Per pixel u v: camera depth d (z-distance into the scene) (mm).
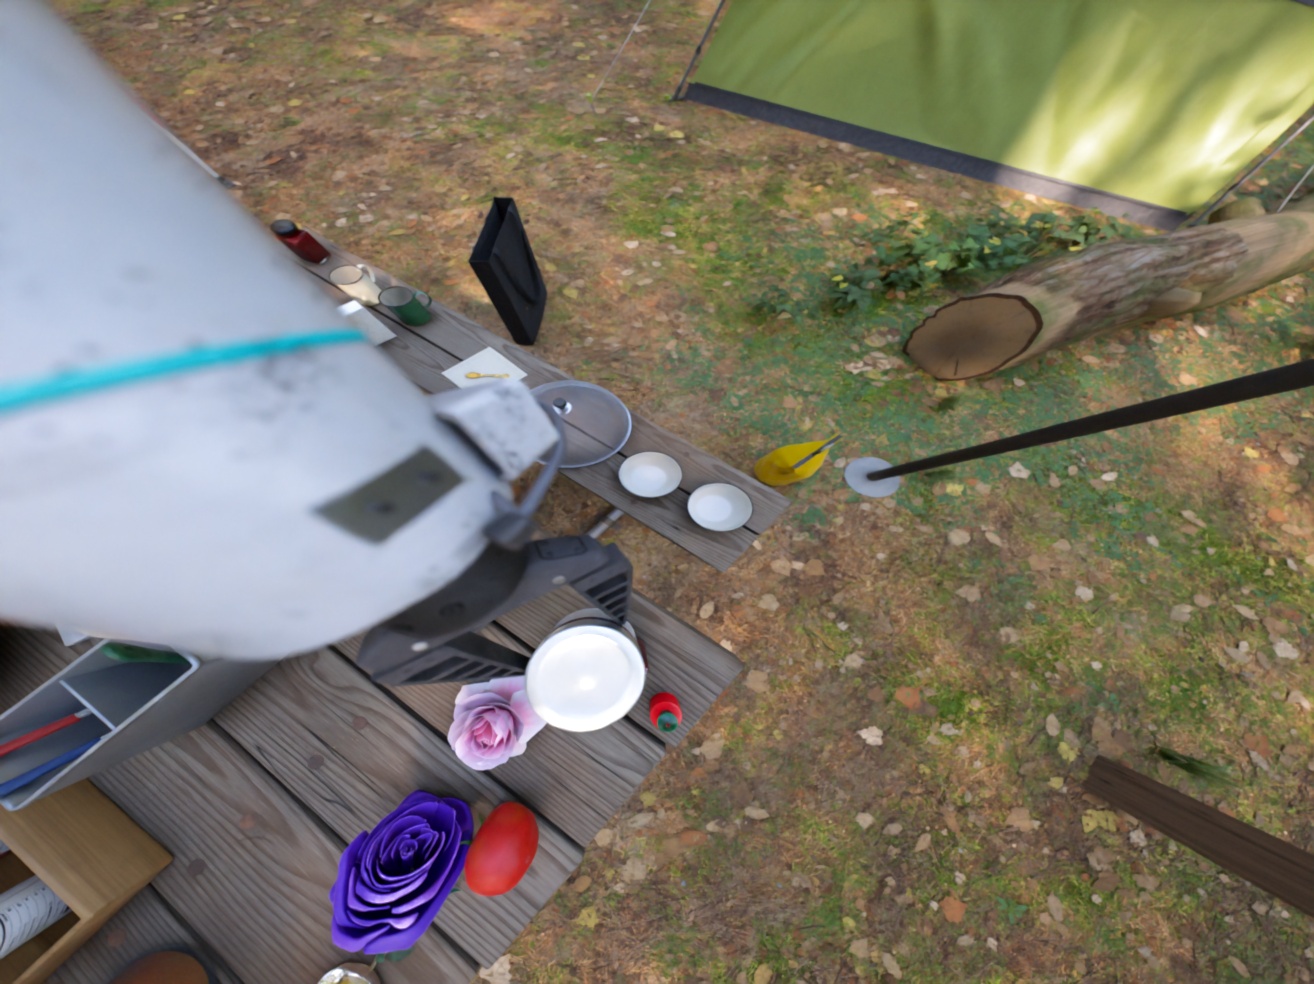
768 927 841
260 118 1753
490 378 810
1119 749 964
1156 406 541
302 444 56
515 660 193
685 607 1064
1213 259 1064
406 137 1723
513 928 294
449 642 151
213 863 304
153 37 1961
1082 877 879
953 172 1711
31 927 250
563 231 1544
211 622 59
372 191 1604
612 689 183
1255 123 1327
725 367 1335
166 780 322
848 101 1665
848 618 1062
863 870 877
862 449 1238
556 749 334
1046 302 982
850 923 845
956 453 873
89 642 356
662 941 830
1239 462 1244
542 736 337
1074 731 978
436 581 80
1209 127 1368
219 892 298
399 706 345
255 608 60
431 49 1968
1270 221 1094
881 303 1447
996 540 1142
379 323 789
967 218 1610
